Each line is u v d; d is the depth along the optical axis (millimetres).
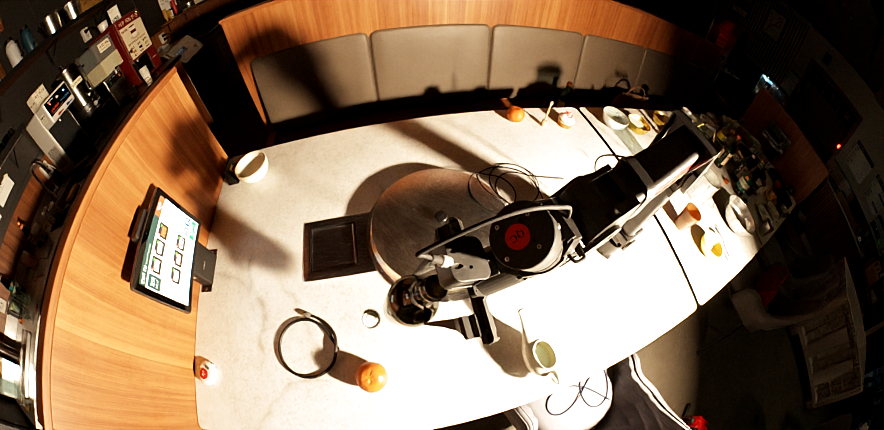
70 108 569
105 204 283
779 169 907
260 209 714
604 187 252
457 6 1001
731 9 2135
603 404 622
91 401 127
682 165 240
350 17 954
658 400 497
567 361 494
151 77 1200
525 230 227
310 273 607
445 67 1232
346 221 688
